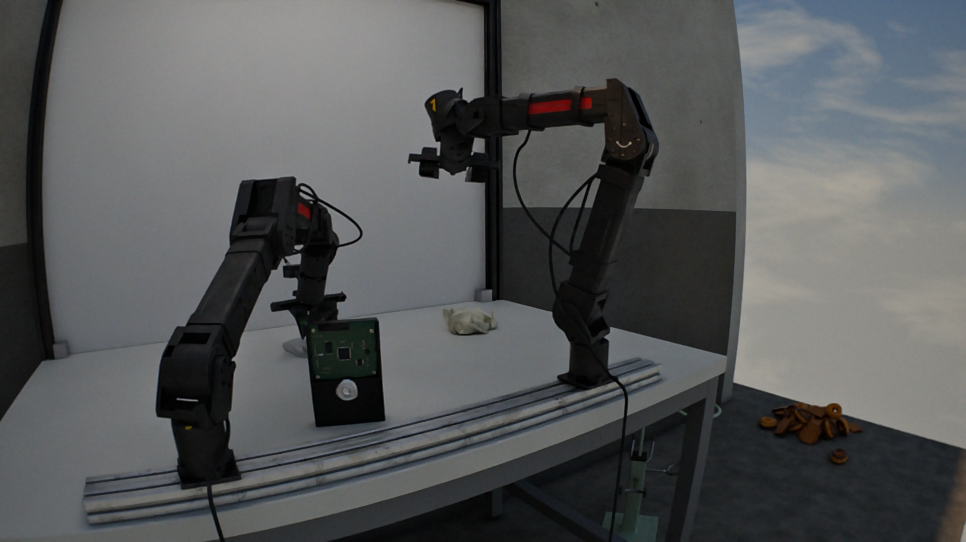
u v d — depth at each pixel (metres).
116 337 1.016
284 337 1.167
